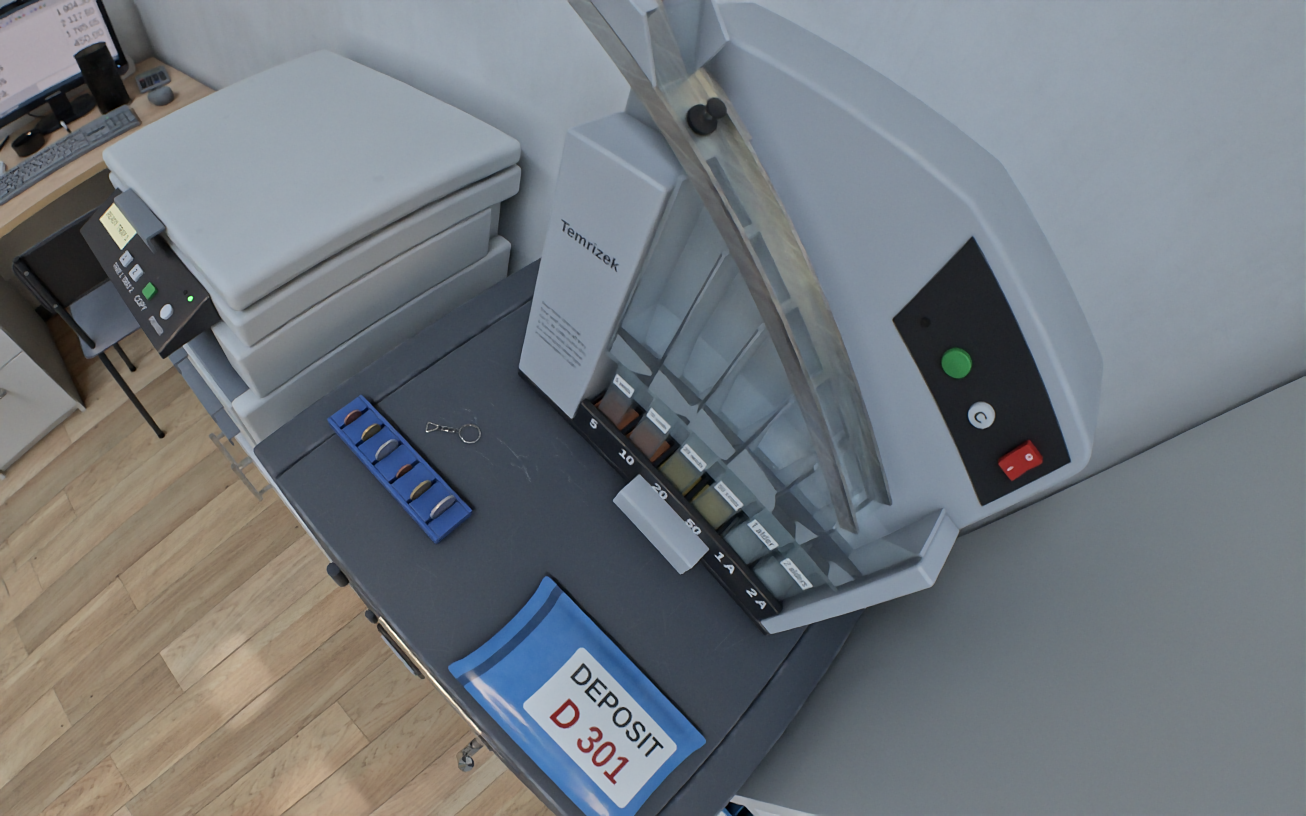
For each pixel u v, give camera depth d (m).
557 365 0.441
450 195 0.548
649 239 0.277
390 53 0.618
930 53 0.206
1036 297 0.154
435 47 0.555
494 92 0.551
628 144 0.256
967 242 0.162
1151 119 0.124
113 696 1.256
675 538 0.416
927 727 0.282
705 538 0.409
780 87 0.190
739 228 0.225
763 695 0.403
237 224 0.475
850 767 0.327
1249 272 0.116
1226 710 0.093
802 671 0.409
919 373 0.225
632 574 0.442
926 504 0.263
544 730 0.381
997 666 0.255
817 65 0.186
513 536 0.453
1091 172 0.168
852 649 0.466
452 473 0.474
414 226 0.540
